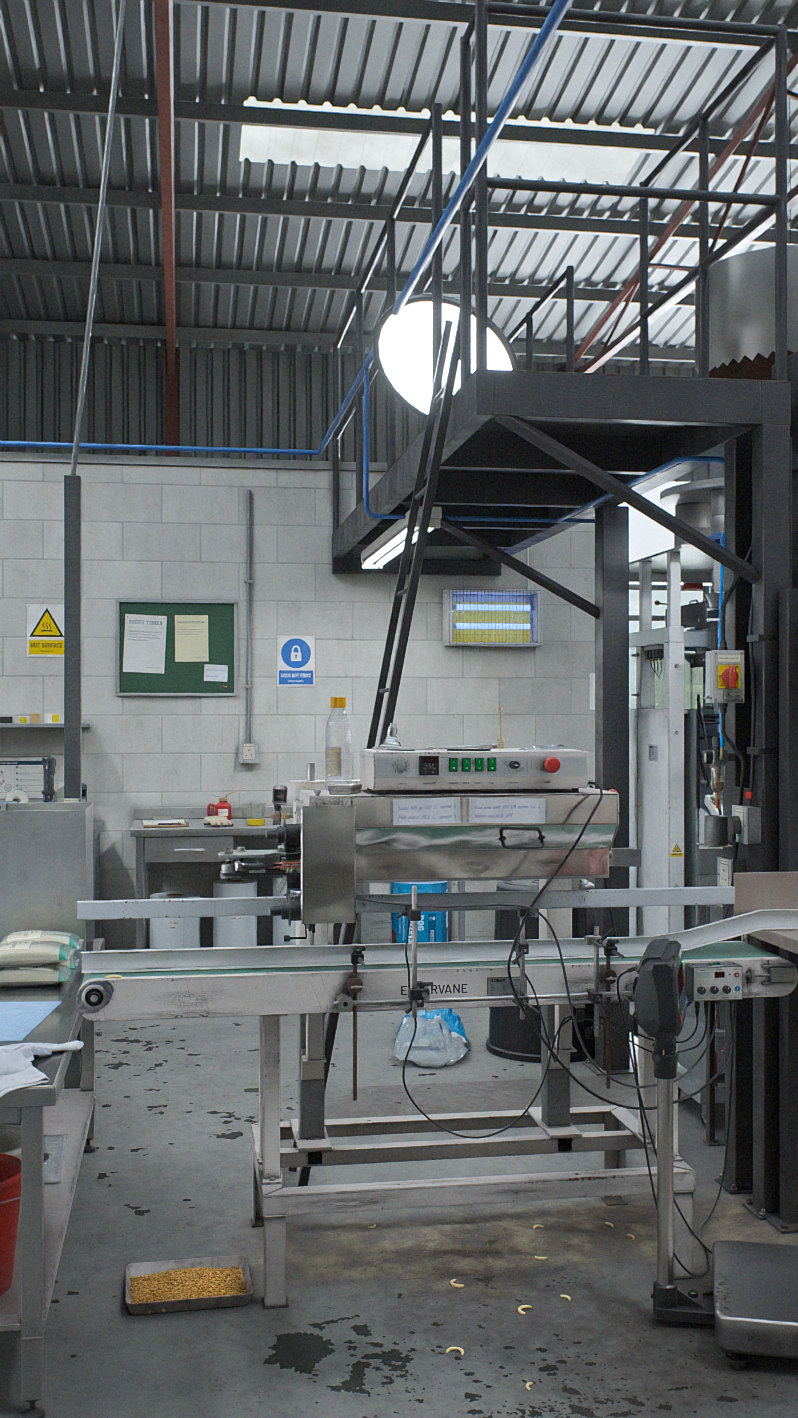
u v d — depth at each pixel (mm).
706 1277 3455
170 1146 4495
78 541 5117
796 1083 3796
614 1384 2907
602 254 13770
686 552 5193
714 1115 4541
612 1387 2894
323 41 10176
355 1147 3650
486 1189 3361
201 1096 5077
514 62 10486
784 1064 3816
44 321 14911
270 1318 3224
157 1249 3637
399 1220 3842
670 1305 3172
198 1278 3383
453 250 13538
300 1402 2833
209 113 10890
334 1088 5183
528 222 12799
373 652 7339
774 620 3873
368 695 7334
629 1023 5423
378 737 7343
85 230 12968
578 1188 3398
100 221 5152
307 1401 2837
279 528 7259
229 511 7217
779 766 3847
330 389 16045
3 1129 3337
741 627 4074
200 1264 3486
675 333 15734
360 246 13465
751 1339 2940
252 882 6915
